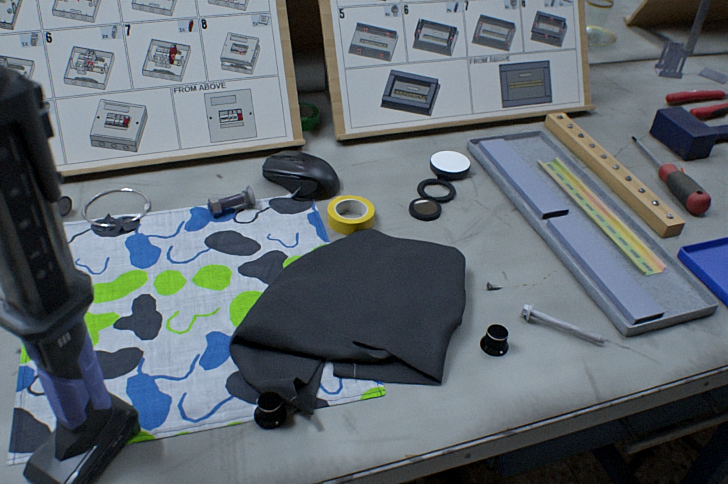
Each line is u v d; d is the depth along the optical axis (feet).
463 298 2.283
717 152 3.345
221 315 2.252
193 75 2.923
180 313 2.248
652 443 2.427
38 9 2.690
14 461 1.772
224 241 2.560
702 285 2.518
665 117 3.320
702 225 2.830
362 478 1.821
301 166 2.809
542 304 2.388
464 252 2.596
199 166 2.970
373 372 2.084
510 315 2.335
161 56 2.869
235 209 2.725
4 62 2.679
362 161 3.075
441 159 3.032
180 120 2.933
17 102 1.146
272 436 1.895
